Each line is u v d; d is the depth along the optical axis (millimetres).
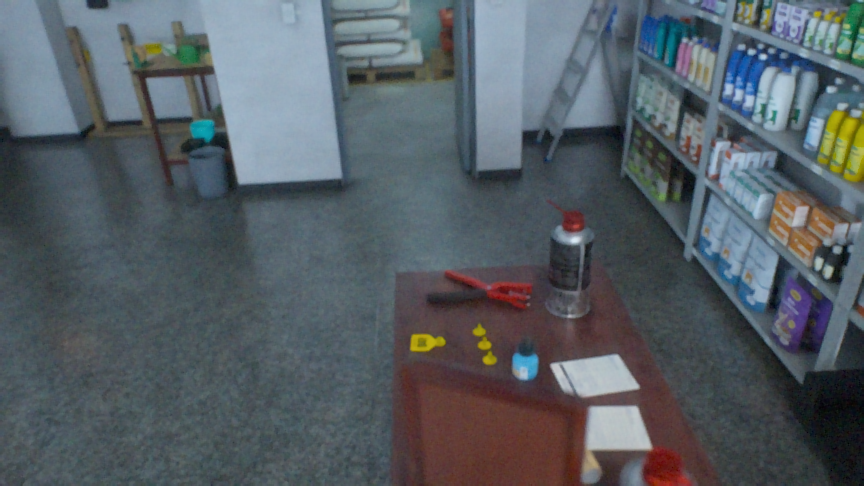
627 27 4773
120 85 5775
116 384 2699
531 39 4789
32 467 2311
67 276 3534
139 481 2231
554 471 791
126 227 4055
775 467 2157
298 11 3875
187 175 4808
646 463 773
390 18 6807
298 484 2187
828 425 2166
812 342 2513
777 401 2430
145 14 5488
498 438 803
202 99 5866
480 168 4425
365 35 6898
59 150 5469
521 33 3990
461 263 3460
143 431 2446
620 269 3329
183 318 3115
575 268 1382
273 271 3478
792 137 2481
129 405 2580
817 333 2488
